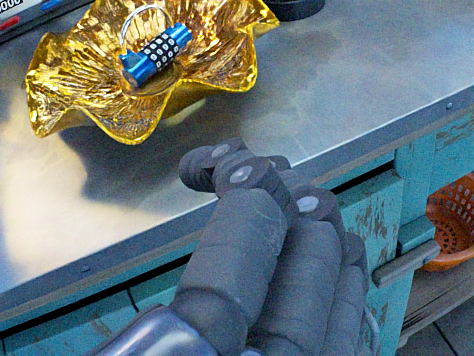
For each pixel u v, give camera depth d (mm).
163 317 78
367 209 438
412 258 514
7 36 589
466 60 397
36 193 377
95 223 344
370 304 575
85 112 331
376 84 393
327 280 110
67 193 370
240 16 421
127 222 340
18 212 366
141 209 346
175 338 75
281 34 467
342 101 386
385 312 613
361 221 447
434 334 1042
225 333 80
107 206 354
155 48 413
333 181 430
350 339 118
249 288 89
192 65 429
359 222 446
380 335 663
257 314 89
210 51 433
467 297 820
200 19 456
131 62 401
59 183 380
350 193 435
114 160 386
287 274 108
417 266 521
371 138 364
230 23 429
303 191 133
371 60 416
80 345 404
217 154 128
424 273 866
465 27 432
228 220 98
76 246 333
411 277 630
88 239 335
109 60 455
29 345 380
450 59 401
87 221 347
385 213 456
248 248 93
